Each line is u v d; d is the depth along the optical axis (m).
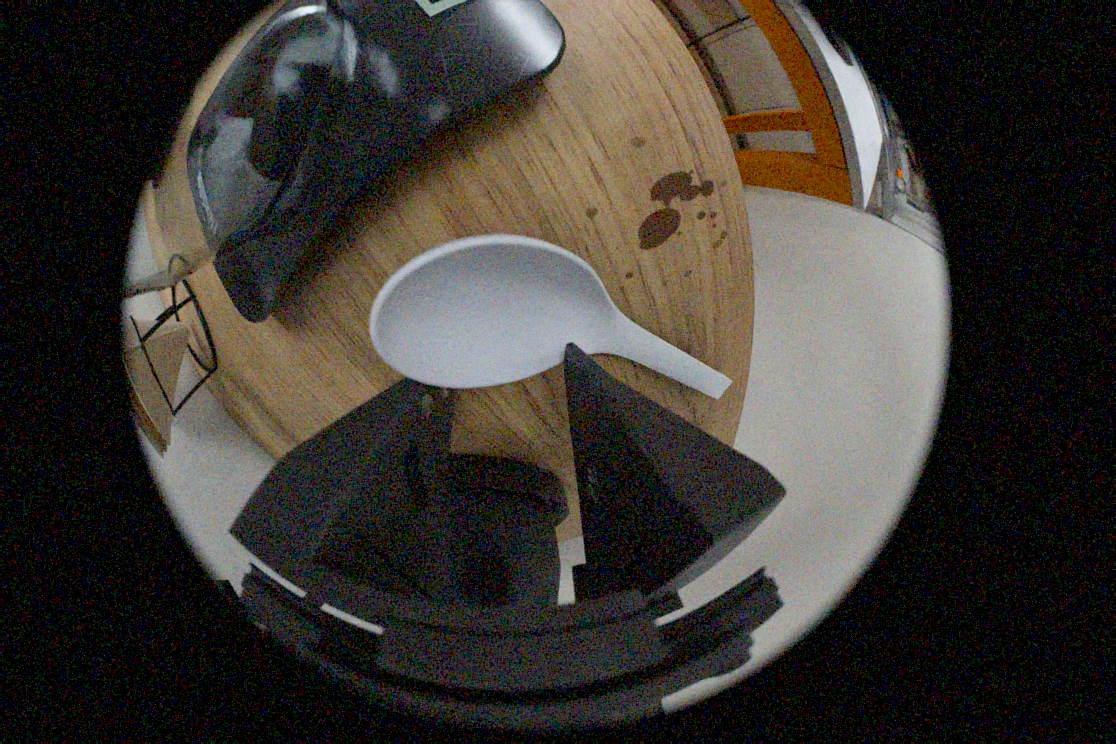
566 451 0.146
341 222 0.069
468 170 0.070
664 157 0.074
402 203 0.071
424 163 0.067
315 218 0.052
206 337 0.065
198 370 0.075
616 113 0.065
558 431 0.134
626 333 0.100
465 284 0.060
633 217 0.084
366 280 0.081
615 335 0.099
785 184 0.149
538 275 0.072
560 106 0.063
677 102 0.062
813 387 0.224
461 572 0.078
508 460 0.139
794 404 0.235
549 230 0.083
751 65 0.352
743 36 0.252
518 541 0.103
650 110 0.065
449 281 0.055
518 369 0.083
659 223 0.086
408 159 0.065
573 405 0.079
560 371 0.113
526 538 0.108
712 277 0.101
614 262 0.092
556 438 0.137
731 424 0.180
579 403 0.073
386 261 0.080
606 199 0.080
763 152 0.164
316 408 0.107
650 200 0.082
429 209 0.074
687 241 0.091
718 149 0.072
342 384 0.102
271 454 0.131
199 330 0.064
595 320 0.096
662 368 0.110
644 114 0.065
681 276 0.098
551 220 0.082
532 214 0.080
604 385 0.060
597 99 0.062
